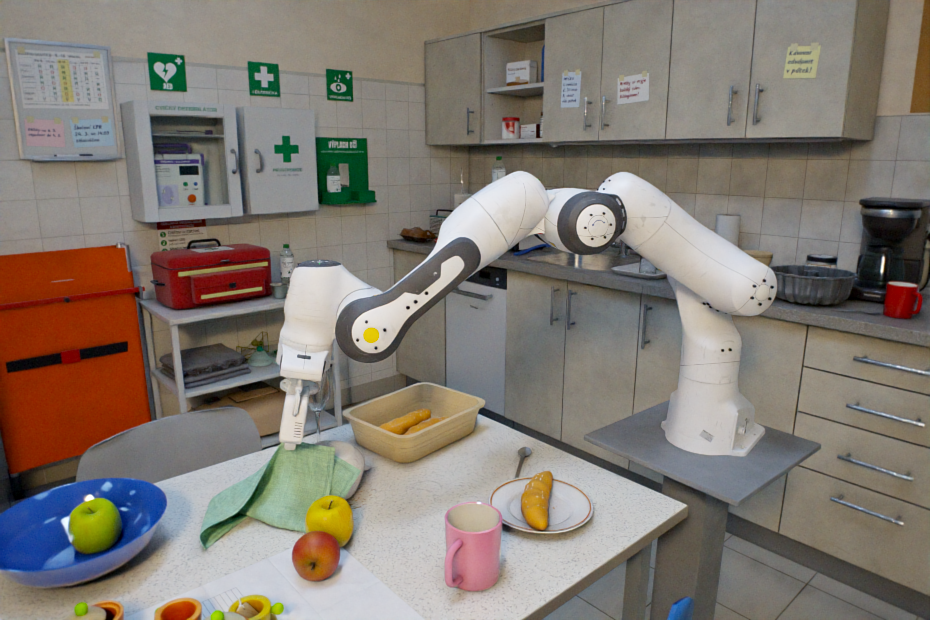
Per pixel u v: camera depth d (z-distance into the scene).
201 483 1.153
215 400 2.804
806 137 2.044
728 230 2.479
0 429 2.355
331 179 3.094
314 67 3.007
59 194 2.400
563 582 0.884
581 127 2.698
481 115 3.167
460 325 3.160
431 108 3.431
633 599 1.118
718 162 2.596
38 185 2.347
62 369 2.398
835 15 1.899
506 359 2.937
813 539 1.970
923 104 2.031
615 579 2.026
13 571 0.778
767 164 2.446
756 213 2.510
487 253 1.002
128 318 2.515
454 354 3.234
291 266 2.998
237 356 2.680
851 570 1.958
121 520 0.965
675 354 2.253
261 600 0.791
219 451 1.391
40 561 0.901
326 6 2.989
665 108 2.387
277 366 2.773
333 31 3.037
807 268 2.080
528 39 3.152
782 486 2.024
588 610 1.884
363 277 3.413
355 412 1.332
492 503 1.063
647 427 1.318
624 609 1.138
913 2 2.006
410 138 3.453
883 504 1.797
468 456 1.266
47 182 2.365
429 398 1.474
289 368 0.944
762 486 1.080
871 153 2.166
